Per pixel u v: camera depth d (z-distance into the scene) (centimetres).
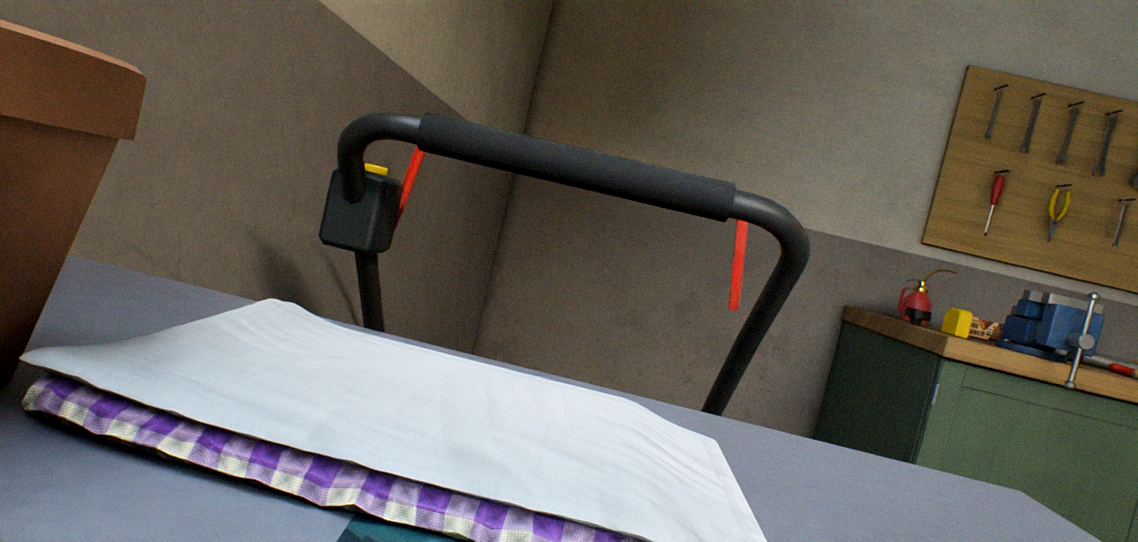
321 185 87.5
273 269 80.0
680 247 237.1
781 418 237.2
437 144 52.3
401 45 104.0
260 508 17.2
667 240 237.3
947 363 164.6
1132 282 227.2
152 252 57.9
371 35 92.2
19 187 18.0
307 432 18.5
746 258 235.9
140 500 16.3
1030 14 227.9
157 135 55.1
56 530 14.4
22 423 18.7
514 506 18.3
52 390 18.7
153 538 14.9
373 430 19.9
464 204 172.2
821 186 233.8
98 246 51.6
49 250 19.8
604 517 17.8
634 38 235.7
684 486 22.8
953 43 229.7
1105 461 163.6
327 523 17.3
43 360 18.6
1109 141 226.0
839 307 234.7
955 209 229.6
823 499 28.8
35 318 20.8
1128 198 226.3
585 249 239.0
